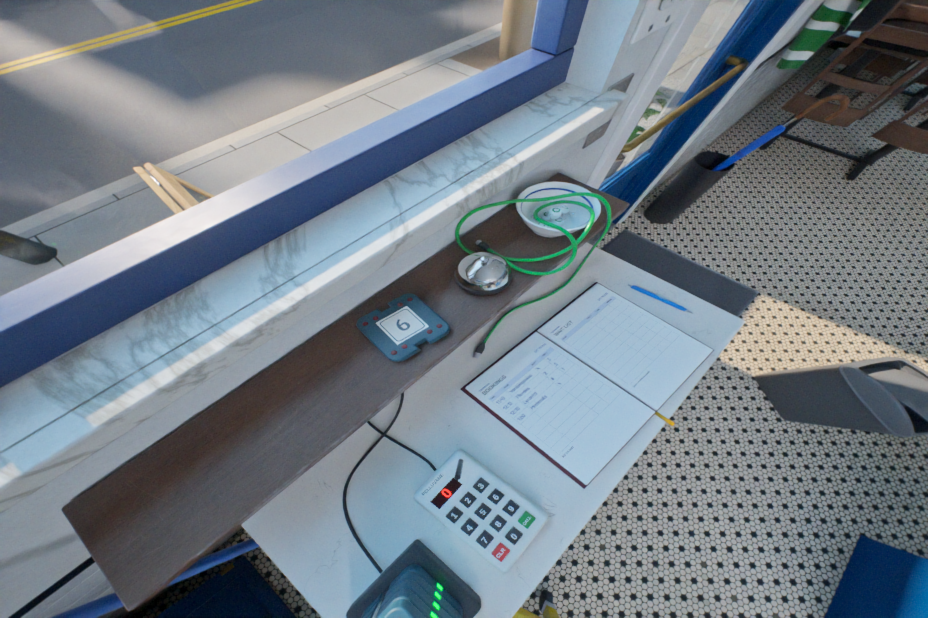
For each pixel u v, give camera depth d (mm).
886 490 1231
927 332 1554
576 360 513
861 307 1621
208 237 257
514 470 447
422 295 415
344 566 396
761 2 791
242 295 276
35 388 237
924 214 1932
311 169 286
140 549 286
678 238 1839
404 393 499
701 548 1144
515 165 358
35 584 392
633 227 1879
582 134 418
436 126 337
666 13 374
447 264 439
